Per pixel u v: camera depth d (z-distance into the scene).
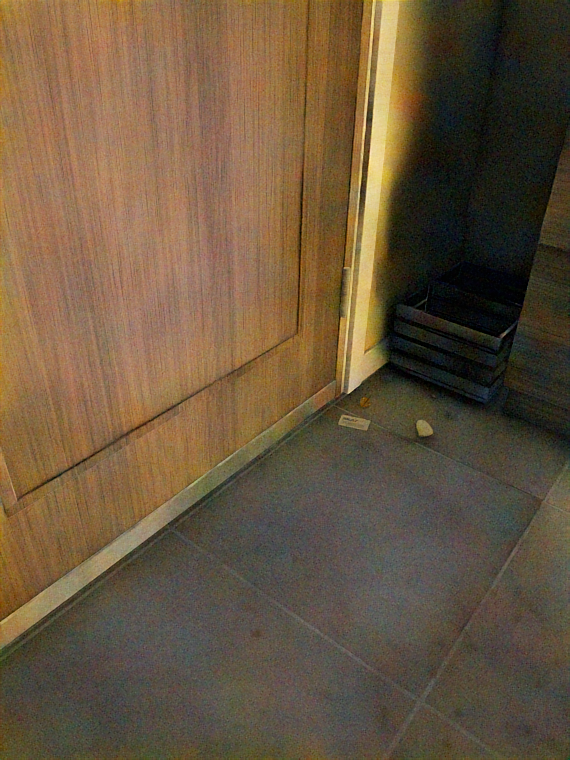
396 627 0.824
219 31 0.698
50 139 0.584
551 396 1.104
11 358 0.638
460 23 1.138
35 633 0.801
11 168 0.564
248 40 0.738
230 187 0.808
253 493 1.038
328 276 1.089
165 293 0.784
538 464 1.120
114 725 0.701
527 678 0.763
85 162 0.624
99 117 0.617
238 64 0.740
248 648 0.792
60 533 0.788
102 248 0.680
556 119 1.286
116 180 0.662
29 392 0.672
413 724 0.711
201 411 0.935
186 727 0.702
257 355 1.001
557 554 0.938
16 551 0.738
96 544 0.852
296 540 0.952
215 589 0.869
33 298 0.633
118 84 0.620
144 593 0.860
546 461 1.128
